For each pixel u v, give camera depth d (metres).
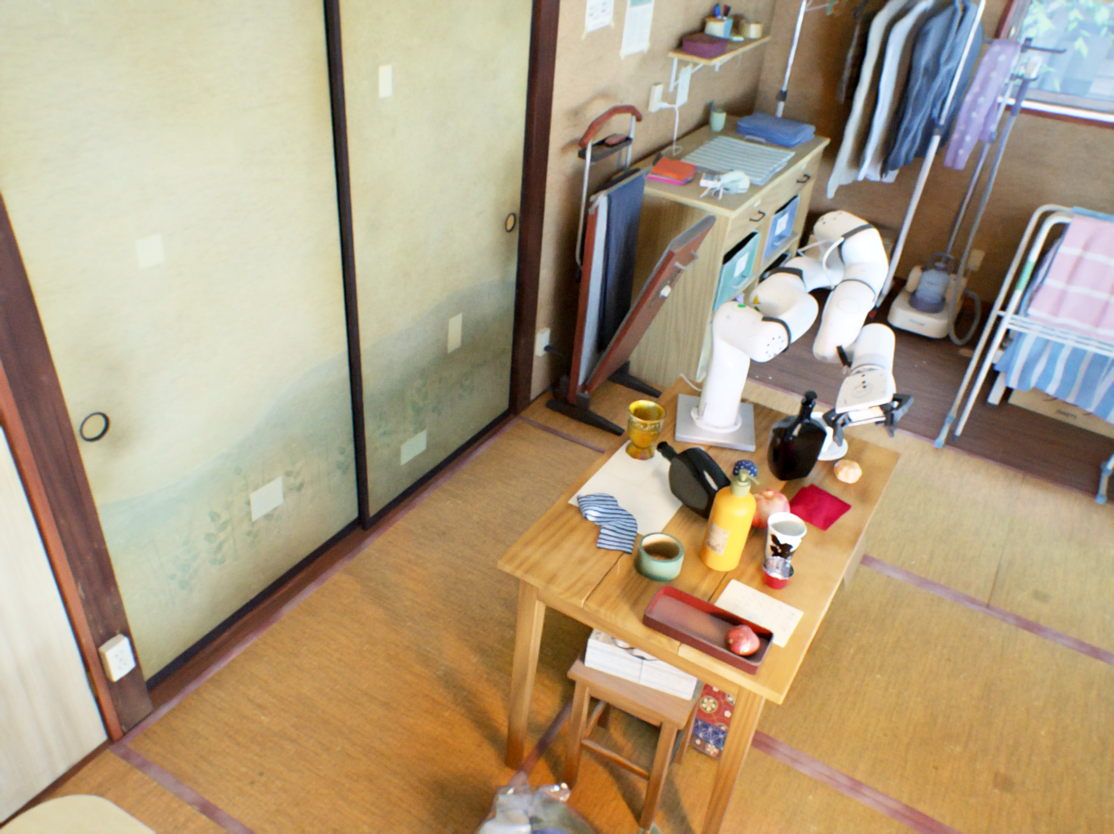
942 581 2.910
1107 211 4.097
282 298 2.206
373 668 2.425
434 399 2.933
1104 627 2.805
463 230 2.726
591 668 1.936
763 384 3.824
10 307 1.561
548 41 2.722
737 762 1.774
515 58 2.643
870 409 1.708
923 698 2.511
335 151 2.183
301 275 2.235
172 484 2.113
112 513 1.990
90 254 1.719
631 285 3.416
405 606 2.615
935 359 4.137
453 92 2.446
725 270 3.461
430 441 3.010
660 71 3.511
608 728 2.333
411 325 2.665
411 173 2.411
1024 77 3.792
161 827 2.021
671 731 1.892
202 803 2.071
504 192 2.853
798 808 2.196
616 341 3.231
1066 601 2.885
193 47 1.754
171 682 2.336
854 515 2.014
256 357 2.201
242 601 2.503
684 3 3.479
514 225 2.978
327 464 2.612
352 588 2.656
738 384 2.147
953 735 2.418
